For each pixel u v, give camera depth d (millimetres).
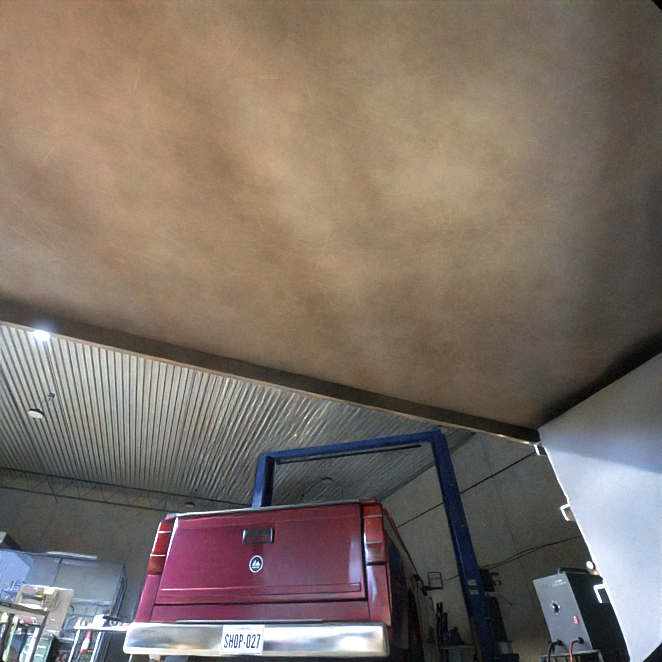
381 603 2312
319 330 552
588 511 565
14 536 11131
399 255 454
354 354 592
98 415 9037
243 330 554
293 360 605
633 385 552
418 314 526
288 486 12328
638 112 333
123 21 289
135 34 295
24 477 12088
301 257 457
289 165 375
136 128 349
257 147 362
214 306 519
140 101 332
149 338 569
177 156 368
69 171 379
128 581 11478
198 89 325
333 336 562
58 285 492
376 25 291
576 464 604
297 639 2232
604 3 275
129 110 337
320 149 363
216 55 306
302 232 432
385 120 343
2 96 327
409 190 393
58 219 420
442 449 6114
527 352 585
